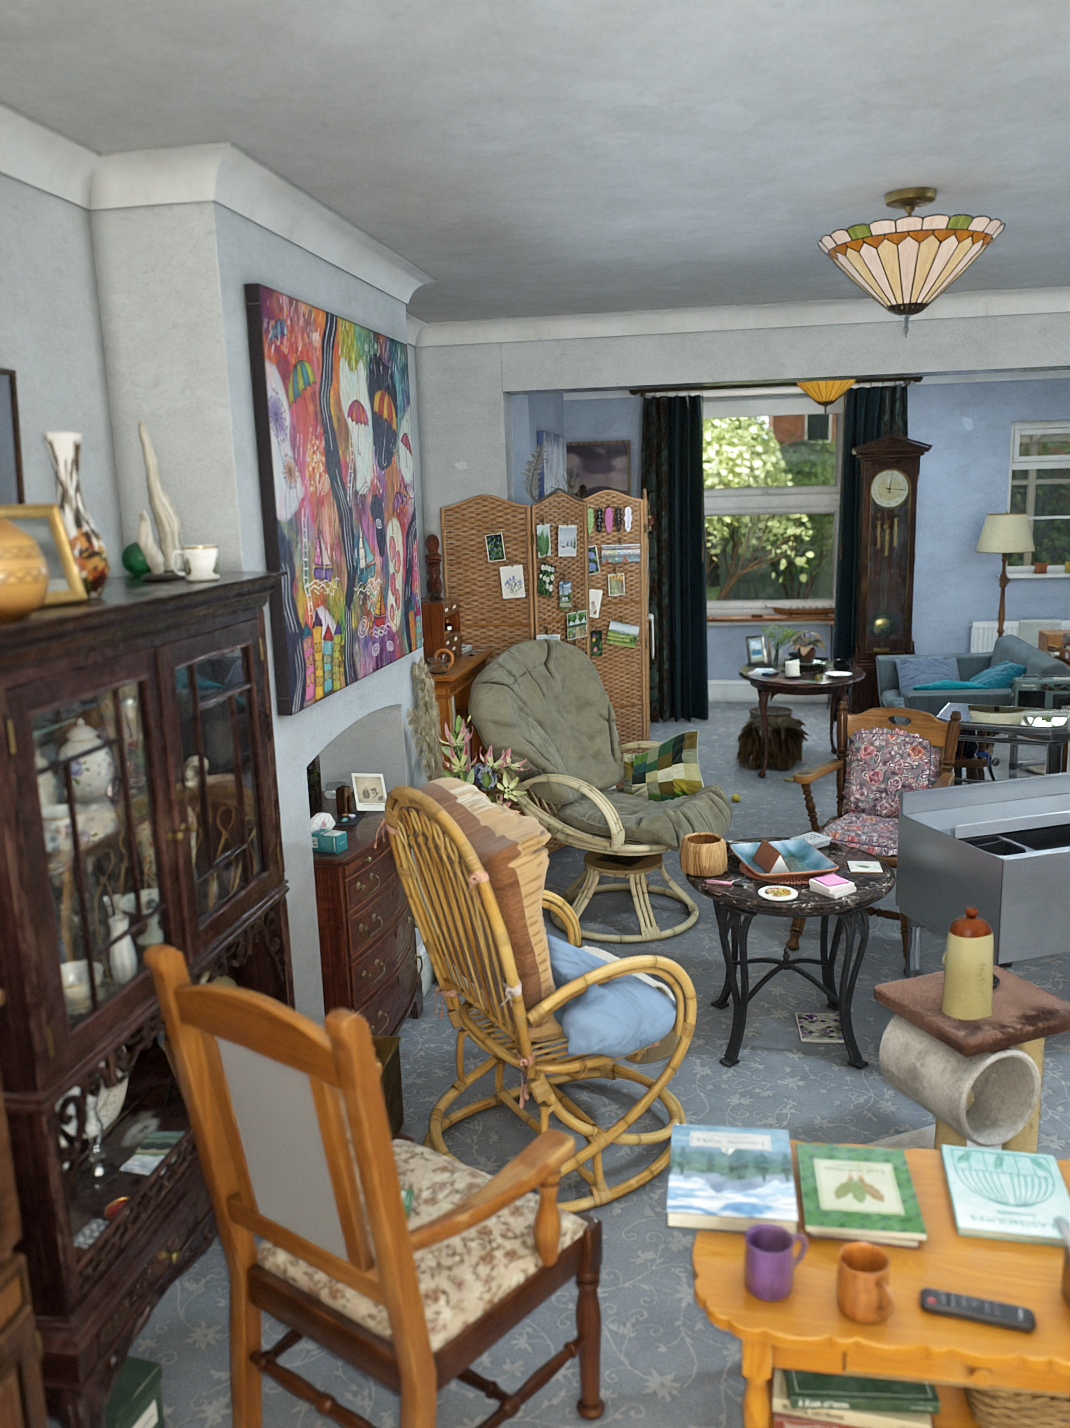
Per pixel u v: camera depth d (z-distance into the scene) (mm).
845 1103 3361
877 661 7528
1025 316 4682
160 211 2526
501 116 2271
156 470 2412
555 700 4955
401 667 3929
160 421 2626
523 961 2721
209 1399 2331
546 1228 2056
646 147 2510
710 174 2747
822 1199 2075
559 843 5589
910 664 7335
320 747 3166
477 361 5103
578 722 5043
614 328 4956
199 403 2601
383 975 3510
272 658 2836
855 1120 3270
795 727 7177
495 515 5172
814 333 4836
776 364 4887
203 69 1974
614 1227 2831
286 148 2438
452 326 5035
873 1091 3422
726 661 9473
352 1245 1820
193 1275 2704
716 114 2300
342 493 3220
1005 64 2069
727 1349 2422
